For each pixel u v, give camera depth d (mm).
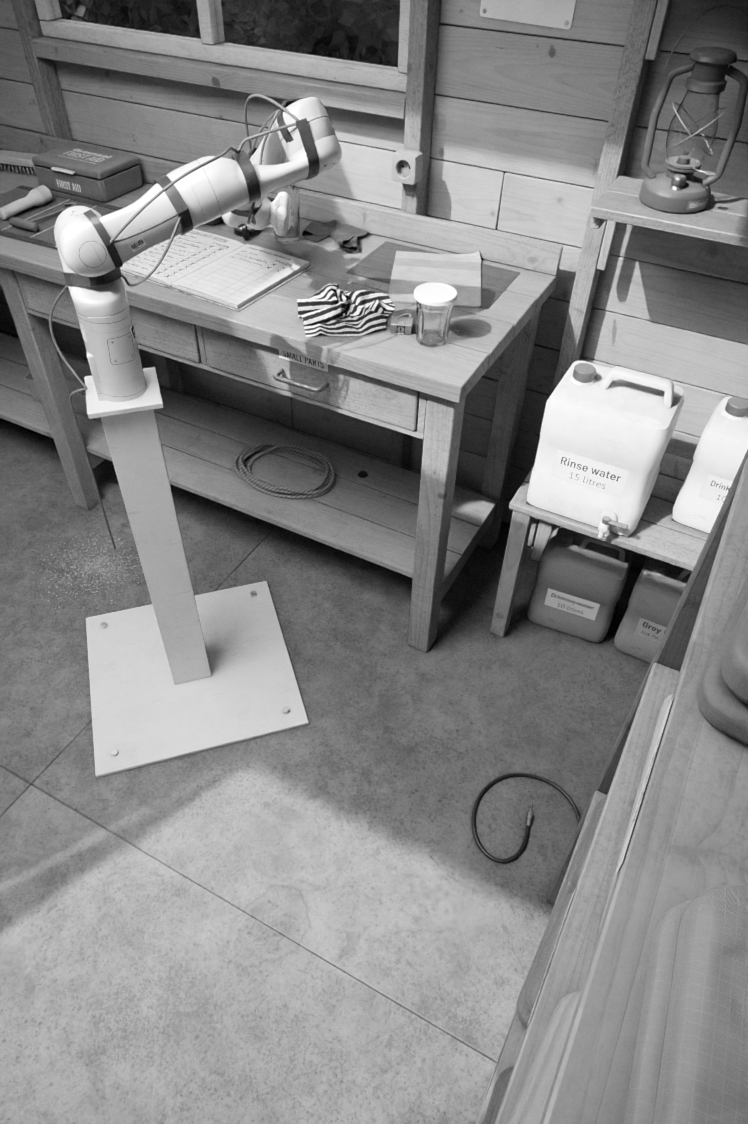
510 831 1783
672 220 1486
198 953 1582
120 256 1258
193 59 2030
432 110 1837
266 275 1804
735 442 1621
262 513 2248
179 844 1748
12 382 2737
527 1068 714
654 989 413
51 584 2326
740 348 1848
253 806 1818
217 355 1816
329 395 1724
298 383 1695
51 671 2092
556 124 1735
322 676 2095
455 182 1928
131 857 1725
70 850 1734
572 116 1714
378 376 1573
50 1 2152
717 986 370
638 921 462
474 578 2374
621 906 468
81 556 2415
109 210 2106
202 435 2524
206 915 1637
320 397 1741
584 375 1655
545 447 1728
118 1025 1486
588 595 2075
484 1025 1496
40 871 1699
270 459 2436
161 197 1236
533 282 1830
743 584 667
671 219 1490
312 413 2676
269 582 2347
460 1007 1518
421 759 1916
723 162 1472
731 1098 338
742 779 531
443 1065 1447
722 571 678
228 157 2197
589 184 1780
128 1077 1426
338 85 1868
